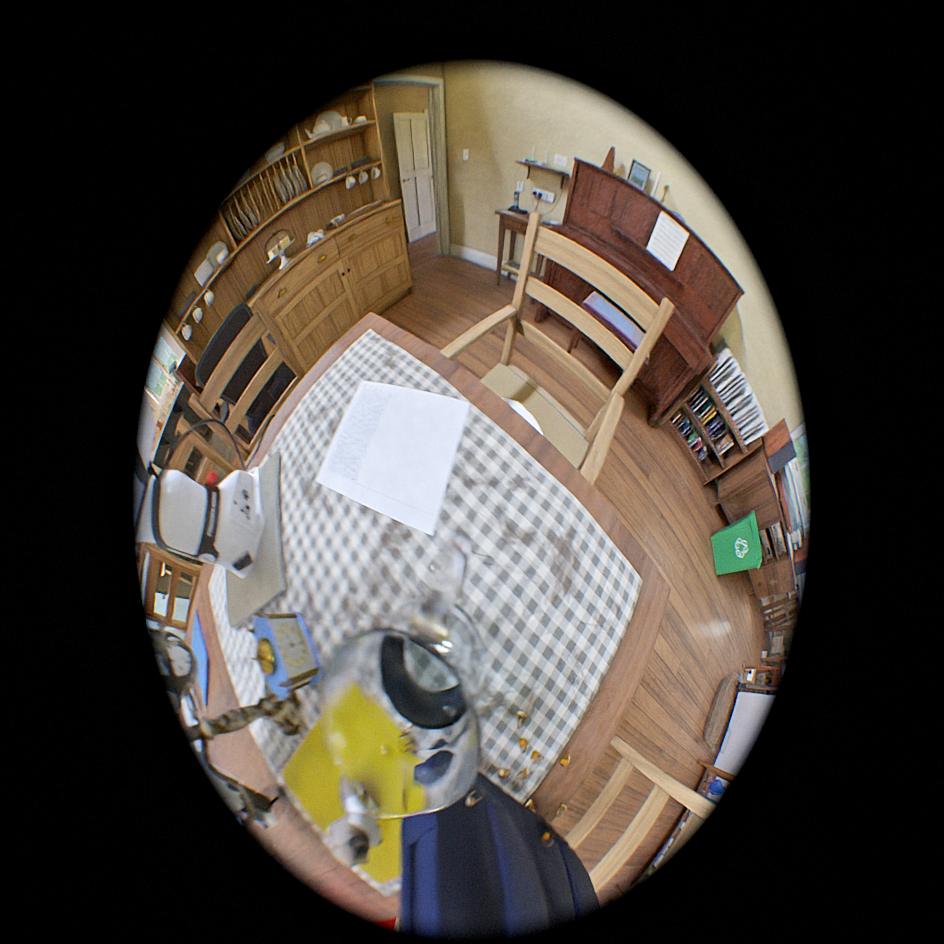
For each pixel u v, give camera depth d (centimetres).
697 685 70.4
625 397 140.8
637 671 23.9
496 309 166.5
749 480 61.6
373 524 31.1
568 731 22.0
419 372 40.0
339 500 32.1
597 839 43.4
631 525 109.3
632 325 98.2
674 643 84.8
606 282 36.2
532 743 21.8
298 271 75.2
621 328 93.5
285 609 26.1
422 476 33.4
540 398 76.3
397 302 173.7
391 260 132.3
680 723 63.9
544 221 108.8
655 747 62.9
